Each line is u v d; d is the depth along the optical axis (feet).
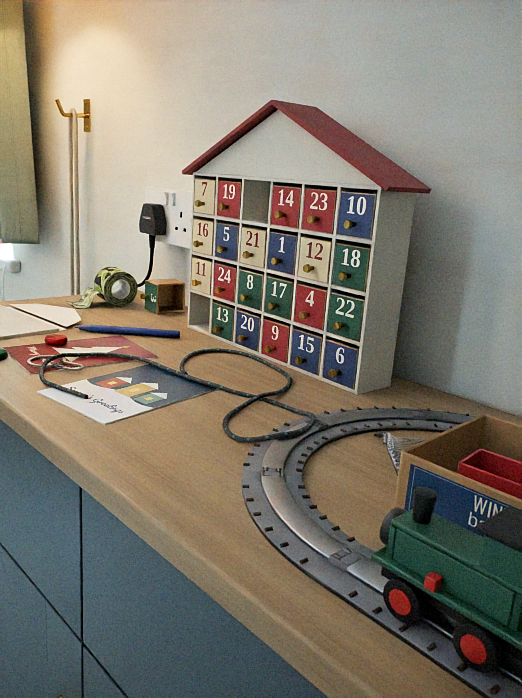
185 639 1.316
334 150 2.049
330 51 2.482
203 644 1.266
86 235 4.180
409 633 1.003
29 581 1.988
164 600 1.360
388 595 1.039
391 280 2.109
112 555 1.519
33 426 1.728
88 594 1.656
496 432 1.604
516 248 2.035
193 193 2.724
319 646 0.985
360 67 2.388
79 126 4.050
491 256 2.102
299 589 1.117
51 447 1.650
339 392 2.158
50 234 4.584
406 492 1.366
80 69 3.942
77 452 1.582
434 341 2.309
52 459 1.656
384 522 1.059
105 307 3.183
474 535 1.002
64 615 1.802
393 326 2.182
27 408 1.837
